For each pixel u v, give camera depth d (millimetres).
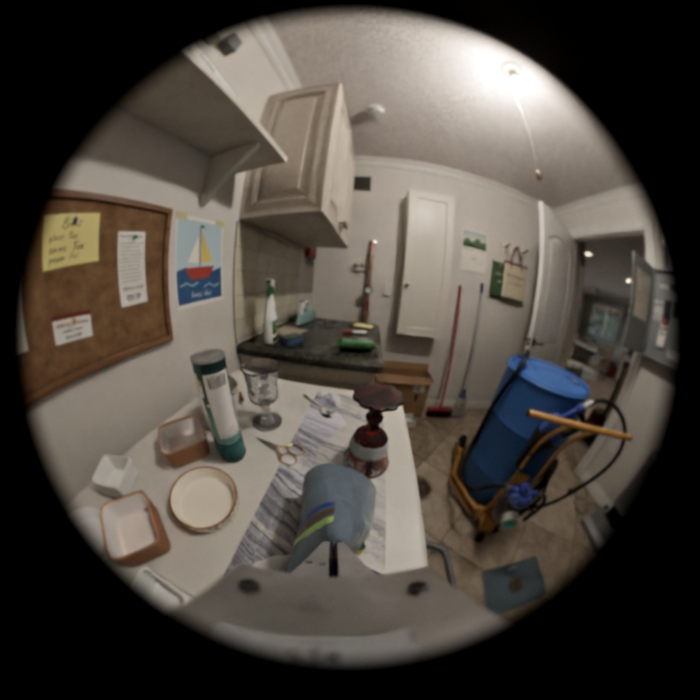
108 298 200
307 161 522
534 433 510
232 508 177
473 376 1761
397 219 1477
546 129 318
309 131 476
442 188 1327
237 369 752
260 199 580
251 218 600
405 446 374
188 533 125
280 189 555
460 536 596
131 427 255
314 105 428
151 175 205
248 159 416
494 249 1406
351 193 1104
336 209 762
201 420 364
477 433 873
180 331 439
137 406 285
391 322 1730
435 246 1356
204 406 240
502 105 349
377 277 1640
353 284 1683
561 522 377
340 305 1747
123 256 215
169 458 209
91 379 165
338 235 894
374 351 794
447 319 1653
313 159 510
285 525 189
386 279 1635
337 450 355
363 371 685
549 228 818
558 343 1215
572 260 990
